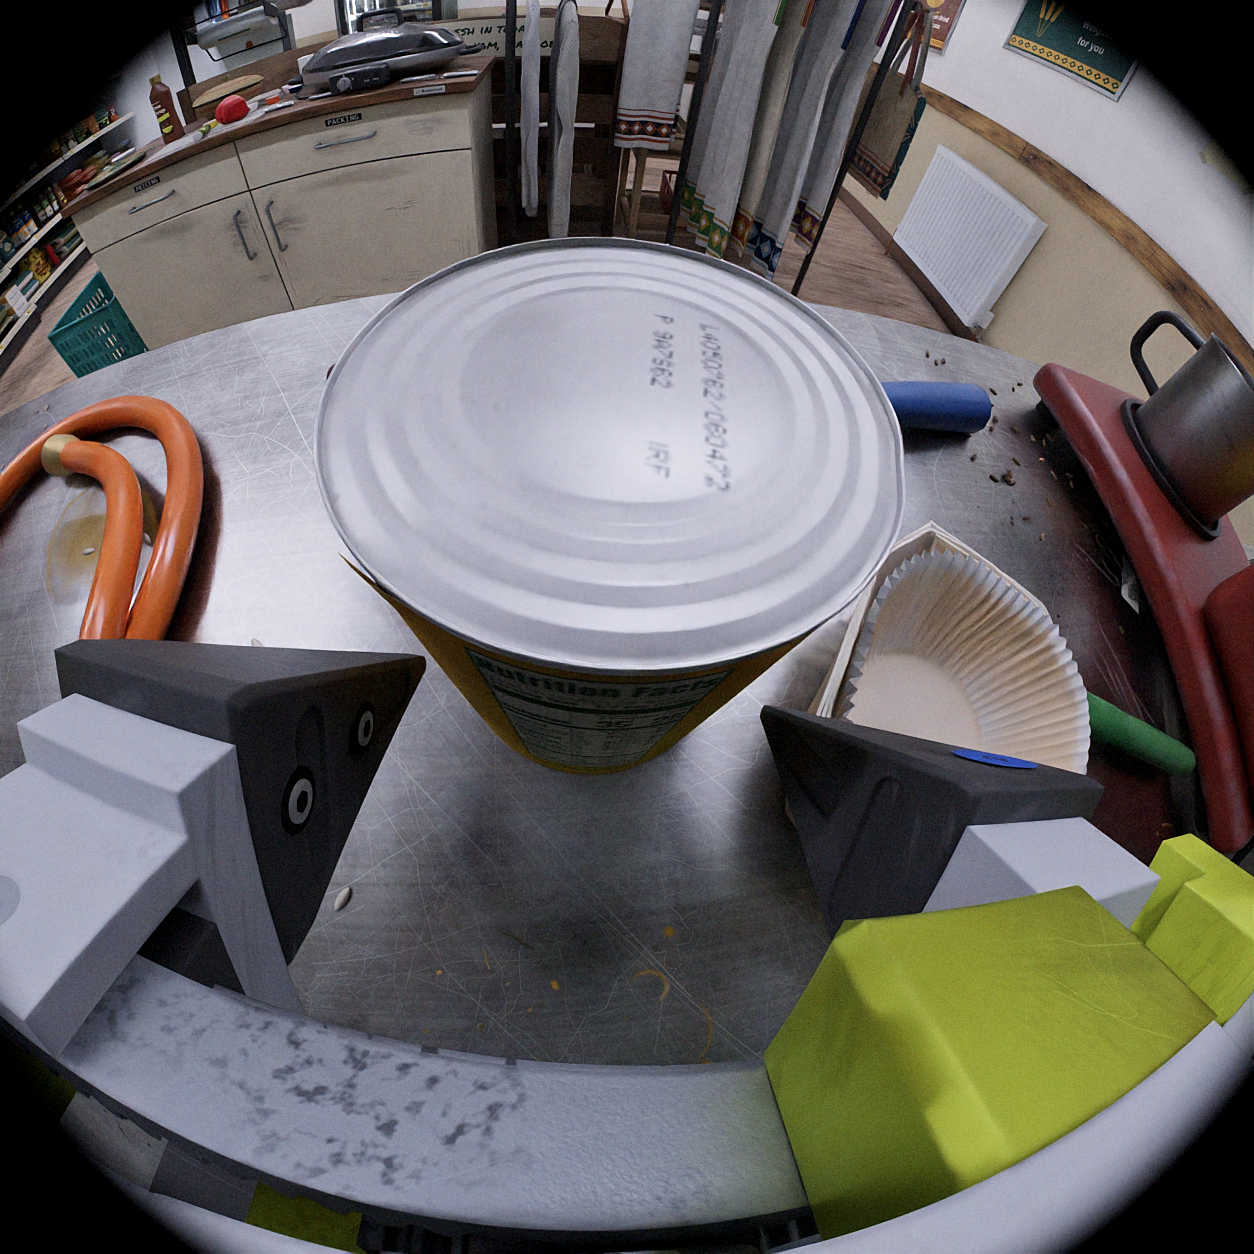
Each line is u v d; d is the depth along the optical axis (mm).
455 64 760
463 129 764
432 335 58
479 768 134
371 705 65
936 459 206
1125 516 190
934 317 1896
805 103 813
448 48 639
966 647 154
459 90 663
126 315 953
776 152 1006
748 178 1006
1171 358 883
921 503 193
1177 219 652
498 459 50
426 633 51
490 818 130
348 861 119
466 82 648
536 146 850
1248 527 747
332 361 187
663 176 1588
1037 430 236
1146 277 863
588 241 70
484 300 61
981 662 153
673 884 129
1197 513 184
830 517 53
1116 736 146
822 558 51
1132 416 214
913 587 143
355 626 145
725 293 68
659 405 56
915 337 248
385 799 127
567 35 603
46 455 132
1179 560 170
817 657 159
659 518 50
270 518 155
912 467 201
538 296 63
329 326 196
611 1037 110
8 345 1209
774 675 155
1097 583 196
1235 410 133
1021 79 895
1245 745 128
